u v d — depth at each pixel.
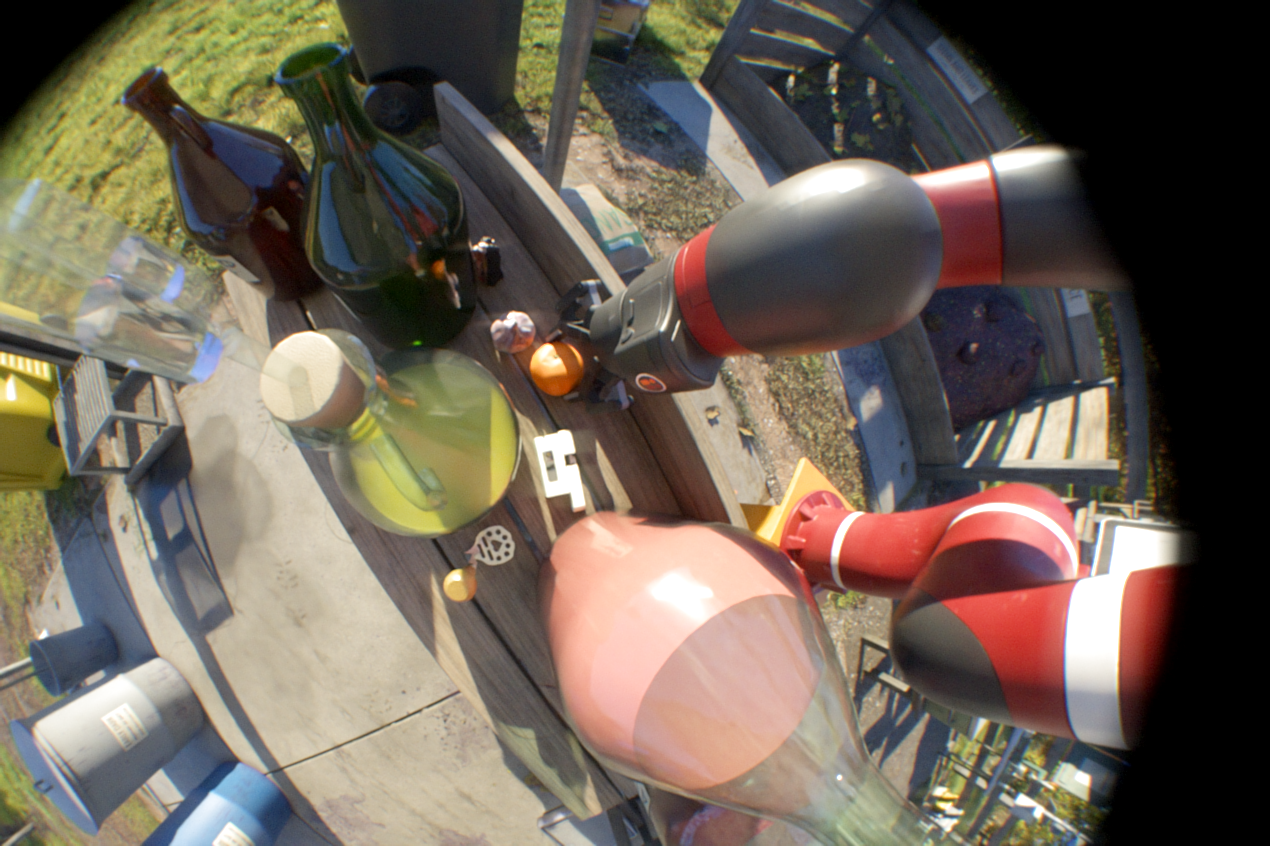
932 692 0.131
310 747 1.044
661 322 0.158
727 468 1.043
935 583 0.154
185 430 0.865
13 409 0.416
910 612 0.167
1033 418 0.628
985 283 0.070
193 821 0.654
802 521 0.441
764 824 0.188
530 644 0.423
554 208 0.266
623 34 0.610
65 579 0.845
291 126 0.707
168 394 0.812
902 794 1.677
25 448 0.531
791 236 0.083
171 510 0.888
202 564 0.927
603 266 0.278
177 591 0.926
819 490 0.440
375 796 1.094
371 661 1.020
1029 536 0.099
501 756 1.106
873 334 0.089
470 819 1.143
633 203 0.892
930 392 0.918
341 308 0.351
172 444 0.861
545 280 0.369
